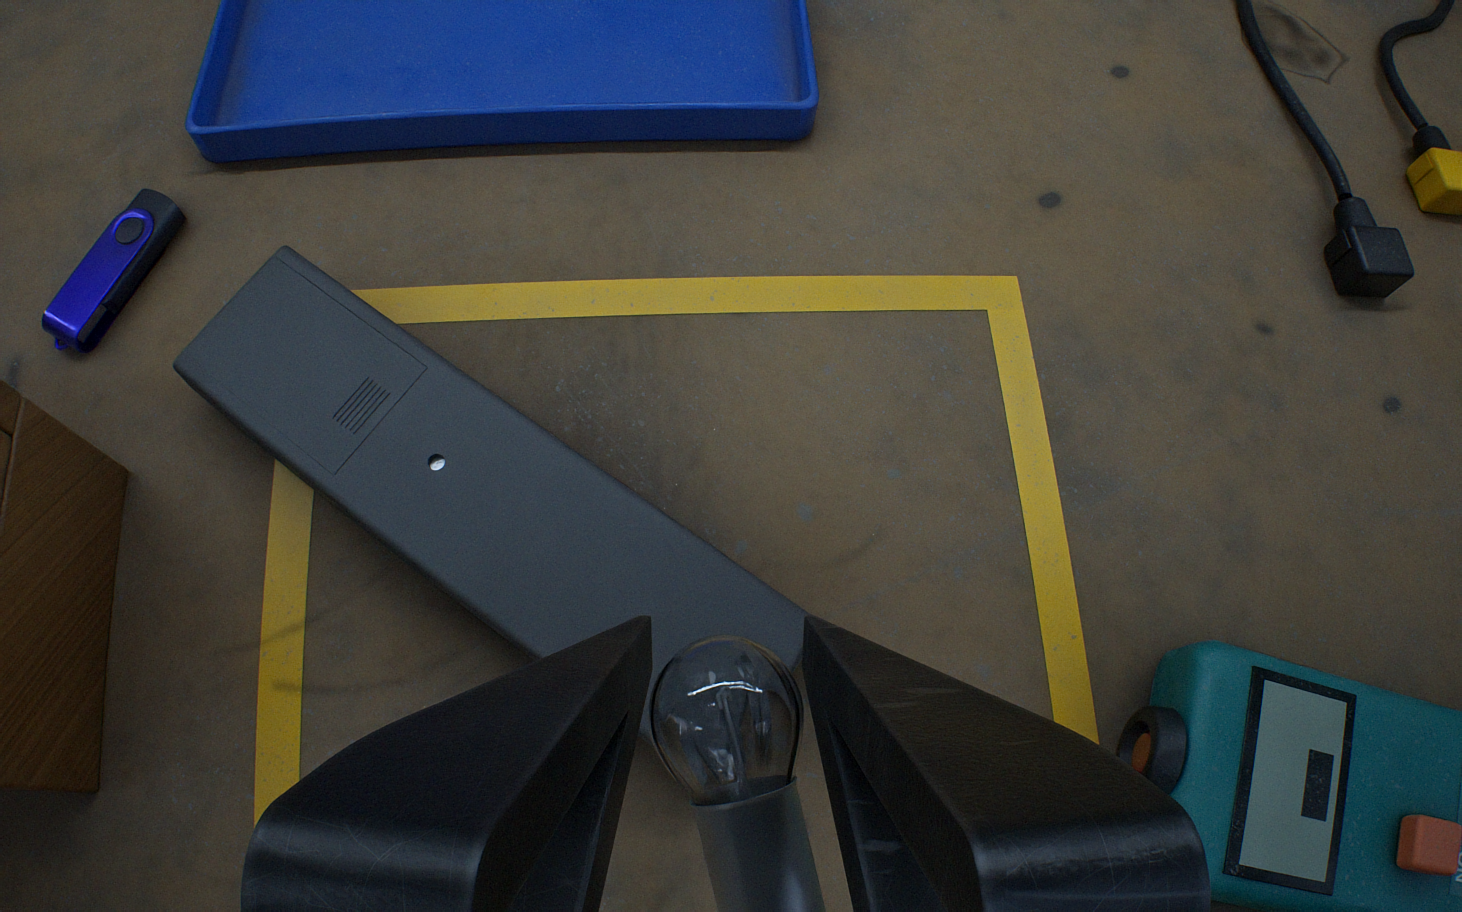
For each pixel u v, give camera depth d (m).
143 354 0.249
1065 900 0.067
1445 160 0.304
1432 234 0.314
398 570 0.237
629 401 0.258
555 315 0.265
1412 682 0.253
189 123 0.256
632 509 0.224
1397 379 0.289
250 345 0.229
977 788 0.078
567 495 0.224
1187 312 0.287
